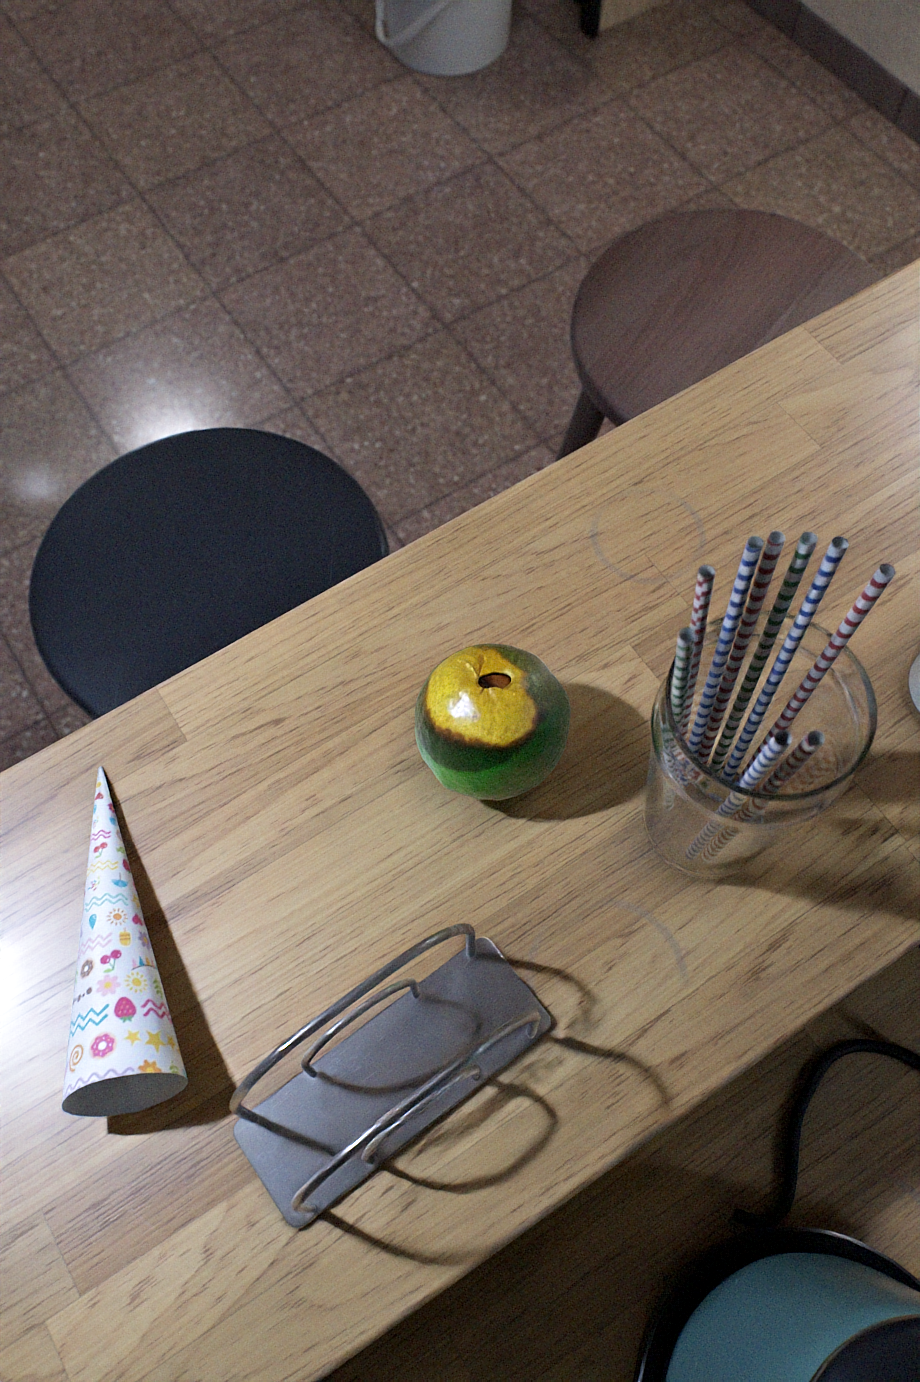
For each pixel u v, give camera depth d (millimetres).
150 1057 504
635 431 699
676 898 574
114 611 1016
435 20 2285
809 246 1176
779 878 577
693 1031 546
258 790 605
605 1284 633
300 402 2040
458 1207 516
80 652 997
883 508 669
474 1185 520
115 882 562
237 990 561
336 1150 524
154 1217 518
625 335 1133
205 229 2231
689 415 703
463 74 2402
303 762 612
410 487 1954
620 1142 526
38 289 2176
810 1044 685
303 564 1031
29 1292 507
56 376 2083
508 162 2285
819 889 573
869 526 664
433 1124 531
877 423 696
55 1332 500
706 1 2479
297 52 2448
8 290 2178
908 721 611
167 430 2022
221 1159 528
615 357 1121
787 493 676
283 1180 519
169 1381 490
